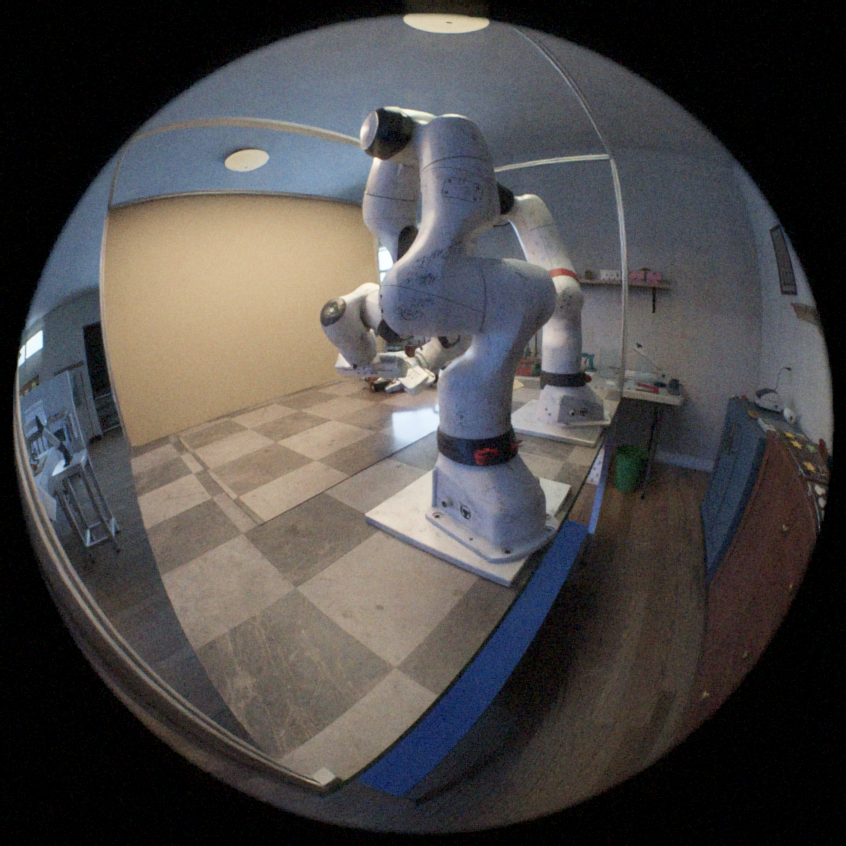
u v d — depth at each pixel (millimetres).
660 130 1089
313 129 697
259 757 96
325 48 646
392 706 240
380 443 847
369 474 699
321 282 1472
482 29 526
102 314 718
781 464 602
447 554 436
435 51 794
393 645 314
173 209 825
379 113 355
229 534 503
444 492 498
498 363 420
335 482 668
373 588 399
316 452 816
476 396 431
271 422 1073
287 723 210
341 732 209
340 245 1503
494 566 404
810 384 695
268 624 333
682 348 1932
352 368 850
